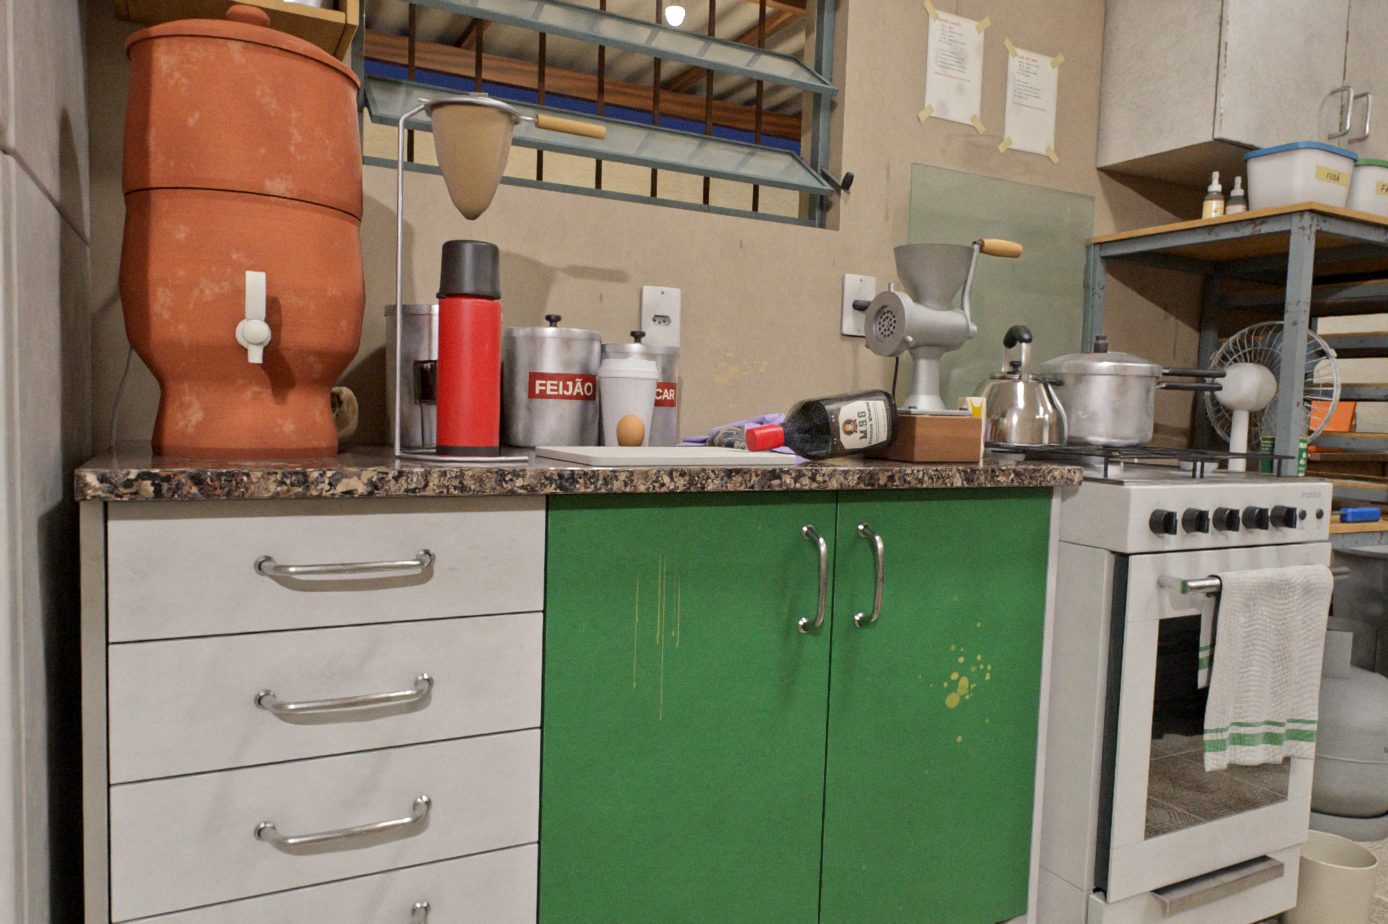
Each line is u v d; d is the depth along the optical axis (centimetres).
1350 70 209.1
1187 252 221.9
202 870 96.6
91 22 127.2
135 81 101.0
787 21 403.8
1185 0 196.9
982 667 145.2
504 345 147.7
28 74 82.3
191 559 94.0
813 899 133.5
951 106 196.0
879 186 189.3
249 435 104.1
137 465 91.4
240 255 99.8
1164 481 146.7
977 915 148.8
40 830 87.2
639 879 120.3
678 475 113.9
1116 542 143.7
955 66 195.7
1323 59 204.3
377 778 104.1
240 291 99.9
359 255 113.0
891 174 190.5
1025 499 146.7
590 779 116.0
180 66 98.4
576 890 116.3
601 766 116.6
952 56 195.2
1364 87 212.1
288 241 102.4
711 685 123.0
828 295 185.7
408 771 105.6
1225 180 223.8
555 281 159.8
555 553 111.7
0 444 72.1
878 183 189.2
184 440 103.3
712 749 123.8
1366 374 416.5
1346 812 219.1
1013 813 150.8
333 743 101.6
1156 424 233.7
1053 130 209.9
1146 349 229.9
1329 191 180.7
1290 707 152.9
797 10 363.2
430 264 150.1
